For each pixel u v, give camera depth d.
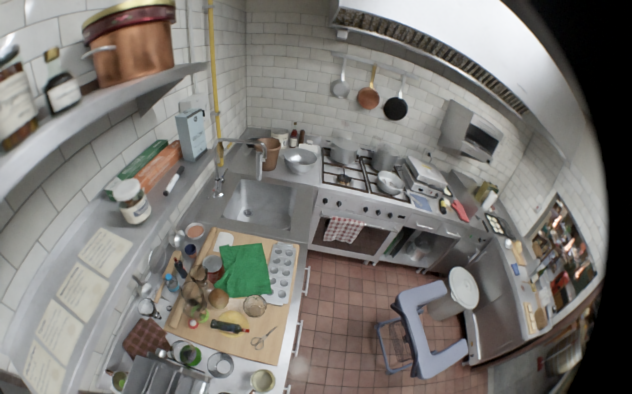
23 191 0.269
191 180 0.615
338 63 1.294
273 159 1.461
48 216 0.357
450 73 0.945
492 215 1.292
